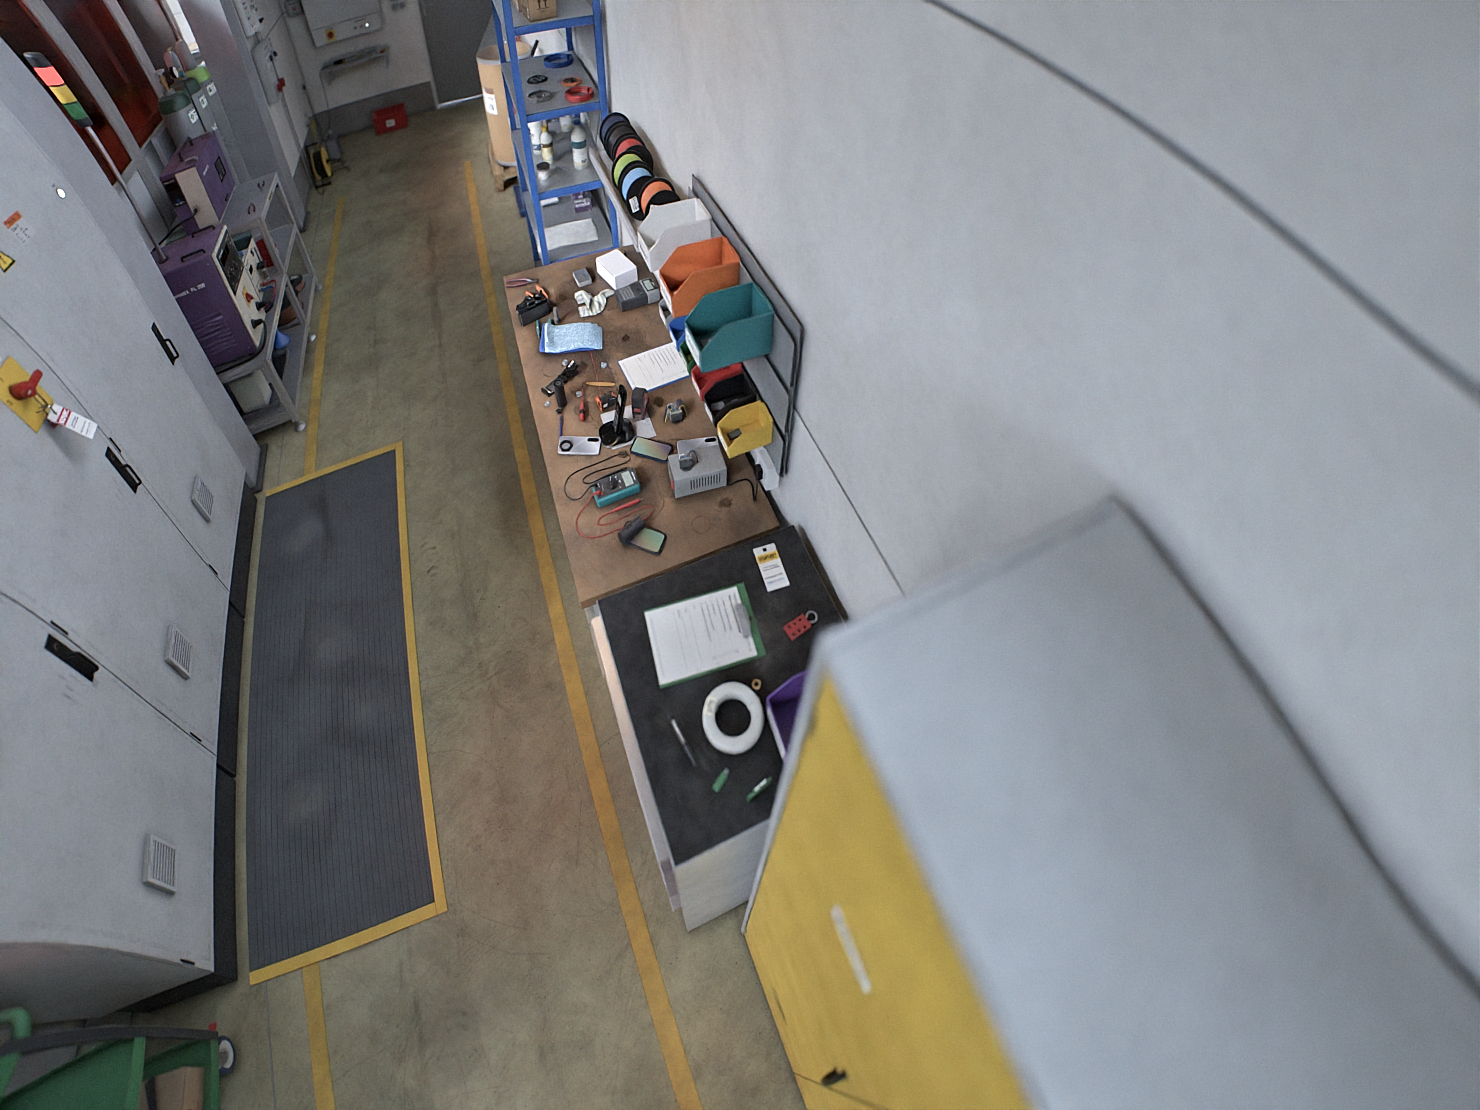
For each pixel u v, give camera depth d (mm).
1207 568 694
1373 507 485
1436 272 393
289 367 3595
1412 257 405
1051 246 801
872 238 1207
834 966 946
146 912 1512
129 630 1781
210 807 2020
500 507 3215
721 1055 1965
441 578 2951
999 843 529
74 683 1463
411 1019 1928
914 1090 709
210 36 3527
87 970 1361
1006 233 873
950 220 980
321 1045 1828
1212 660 644
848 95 1140
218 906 1924
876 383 1343
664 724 1573
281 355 3656
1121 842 530
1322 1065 414
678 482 2060
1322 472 529
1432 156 377
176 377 2405
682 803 1466
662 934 2172
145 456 2069
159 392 2241
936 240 1028
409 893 2162
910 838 539
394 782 2387
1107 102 660
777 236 1612
